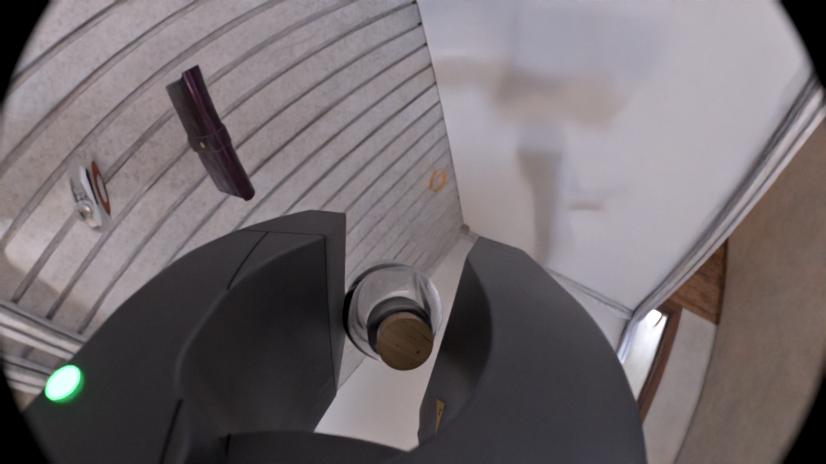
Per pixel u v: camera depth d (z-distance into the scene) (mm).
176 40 228
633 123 394
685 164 363
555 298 53
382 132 577
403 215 759
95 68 168
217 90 302
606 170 506
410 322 74
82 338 230
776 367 643
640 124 385
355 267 697
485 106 600
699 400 1123
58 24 118
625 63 330
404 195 728
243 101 343
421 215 822
